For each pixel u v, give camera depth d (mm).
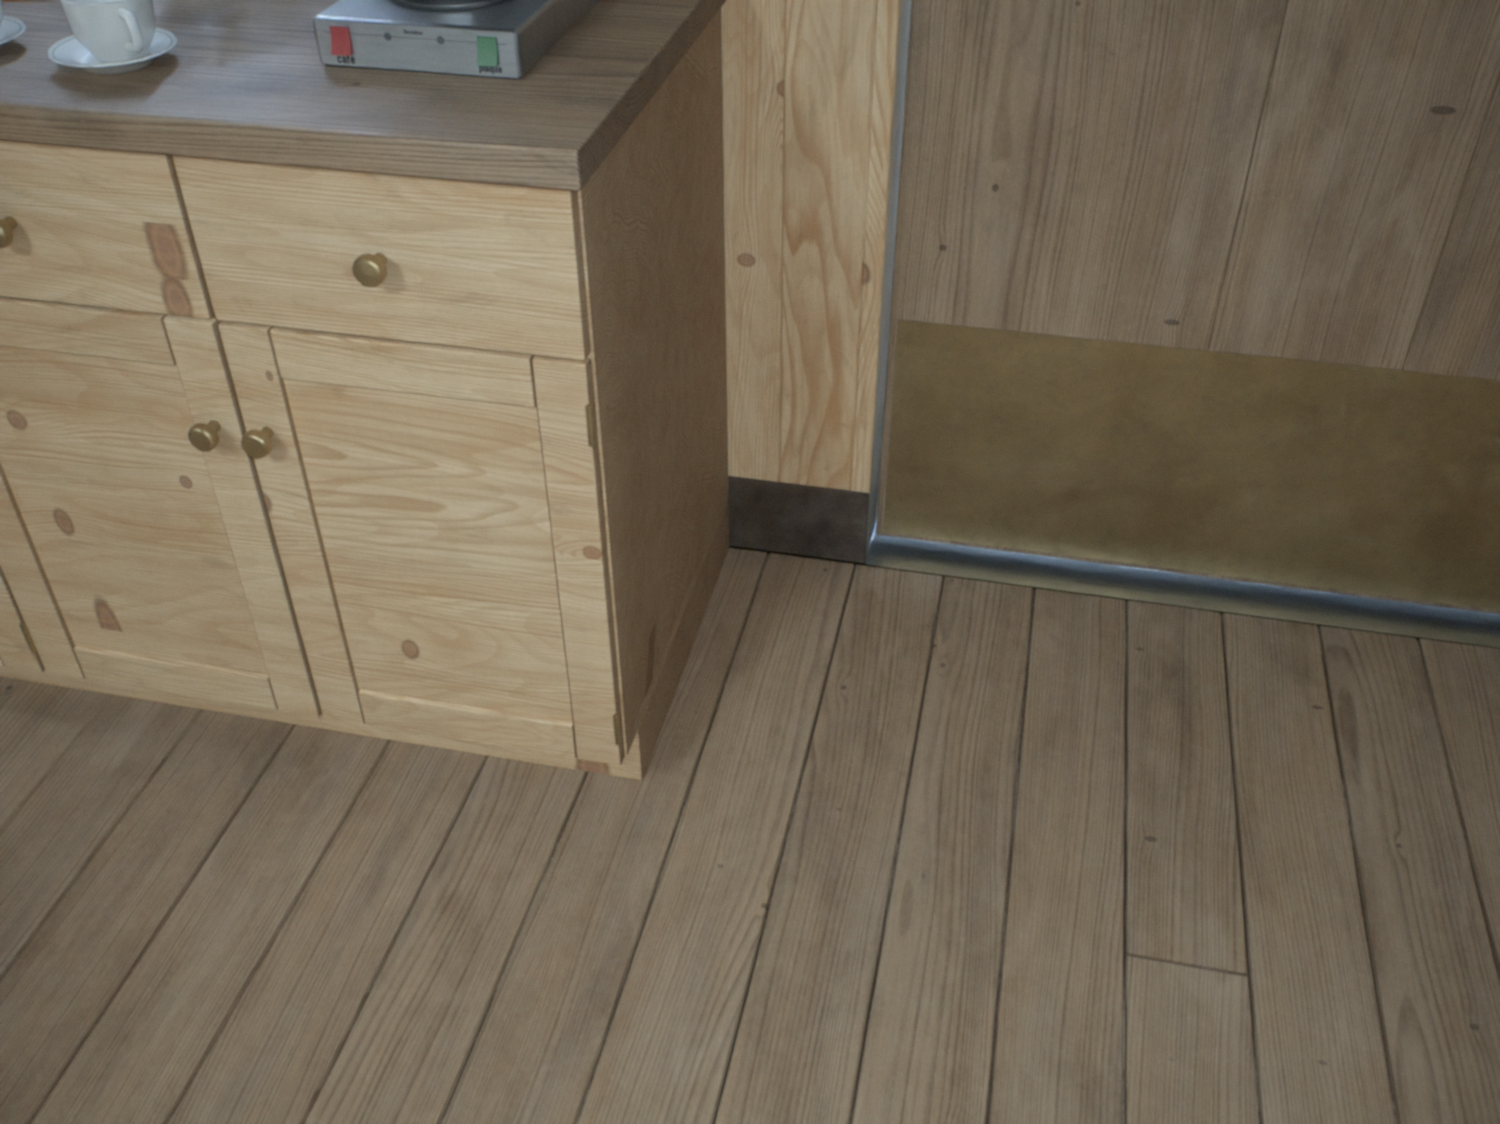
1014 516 2197
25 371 1577
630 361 1550
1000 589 2200
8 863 1771
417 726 1798
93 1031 1580
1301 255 1846
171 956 1659
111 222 1417
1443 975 1635
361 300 1410
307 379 1487
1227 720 1969
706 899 1724
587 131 1278
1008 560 2258
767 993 1618
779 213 1909
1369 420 1968
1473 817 1826
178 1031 1579
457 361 1431
